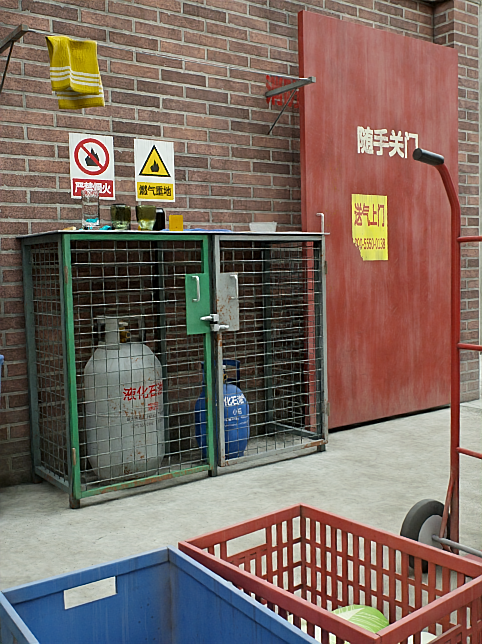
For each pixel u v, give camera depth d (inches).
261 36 137.06
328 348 140.34
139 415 108.28
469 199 167.79
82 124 116.48
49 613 52.87
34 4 110.88
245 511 98.30
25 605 51.82
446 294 161.10
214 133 131.73
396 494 103.90
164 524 94.05
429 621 46.78
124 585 56.25
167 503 102.45
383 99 146.26
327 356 140.28
